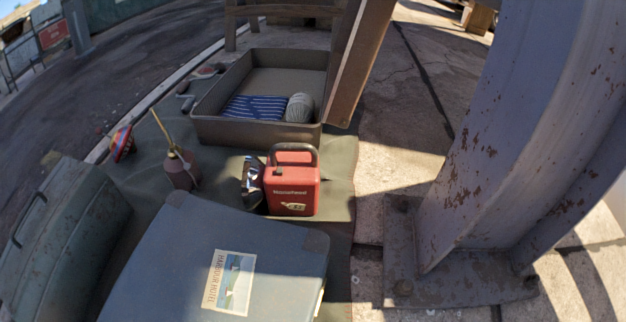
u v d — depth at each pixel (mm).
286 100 814
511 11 182
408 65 1190
